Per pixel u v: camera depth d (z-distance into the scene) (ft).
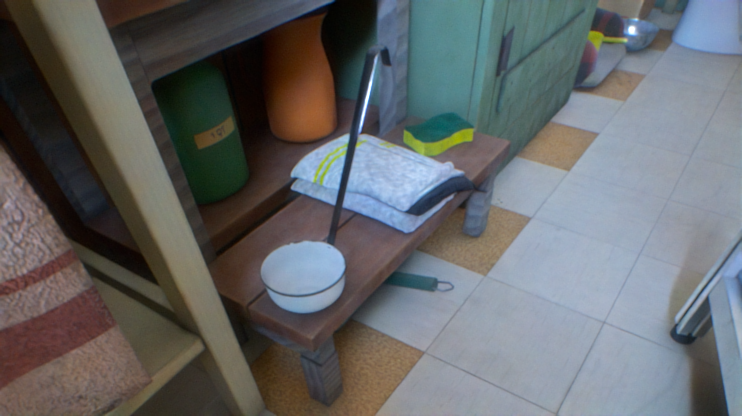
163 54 1.414
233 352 1.789
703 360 2.316
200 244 1.871
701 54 4.684
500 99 2.732
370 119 2.715
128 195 1.159
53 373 0.960
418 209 1.971
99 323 0.983
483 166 2.376
